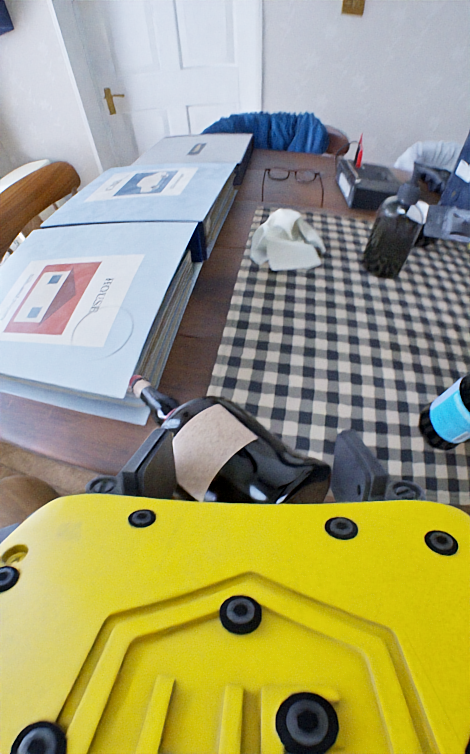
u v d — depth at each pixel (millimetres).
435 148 662
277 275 423
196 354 354
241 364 341
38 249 391
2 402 331
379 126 964
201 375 338
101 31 864
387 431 286
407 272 421
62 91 1004
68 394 330
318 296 395
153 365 314
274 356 345
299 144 750
